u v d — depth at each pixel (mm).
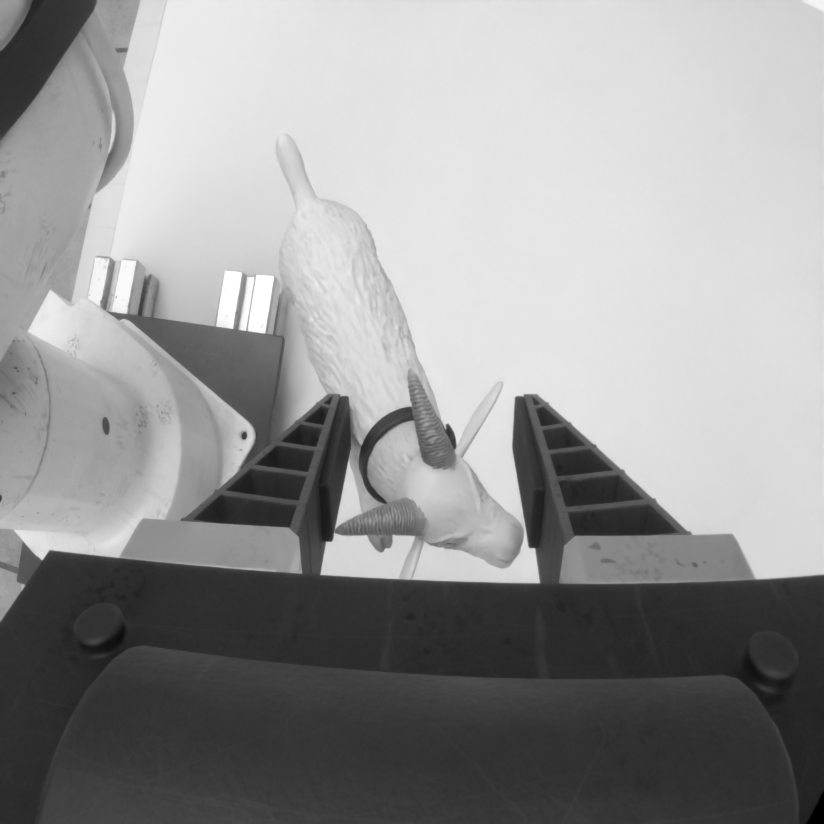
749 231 400
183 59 543
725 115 416
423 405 123
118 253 526
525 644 63
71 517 310
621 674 58
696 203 414
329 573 441
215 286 498
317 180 491
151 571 81
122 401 343
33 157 180
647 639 61
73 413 284
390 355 150
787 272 388
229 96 524
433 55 484
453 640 66
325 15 514
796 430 371
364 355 151
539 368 427
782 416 376
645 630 62
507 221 449
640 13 446
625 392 409
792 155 398
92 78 186
